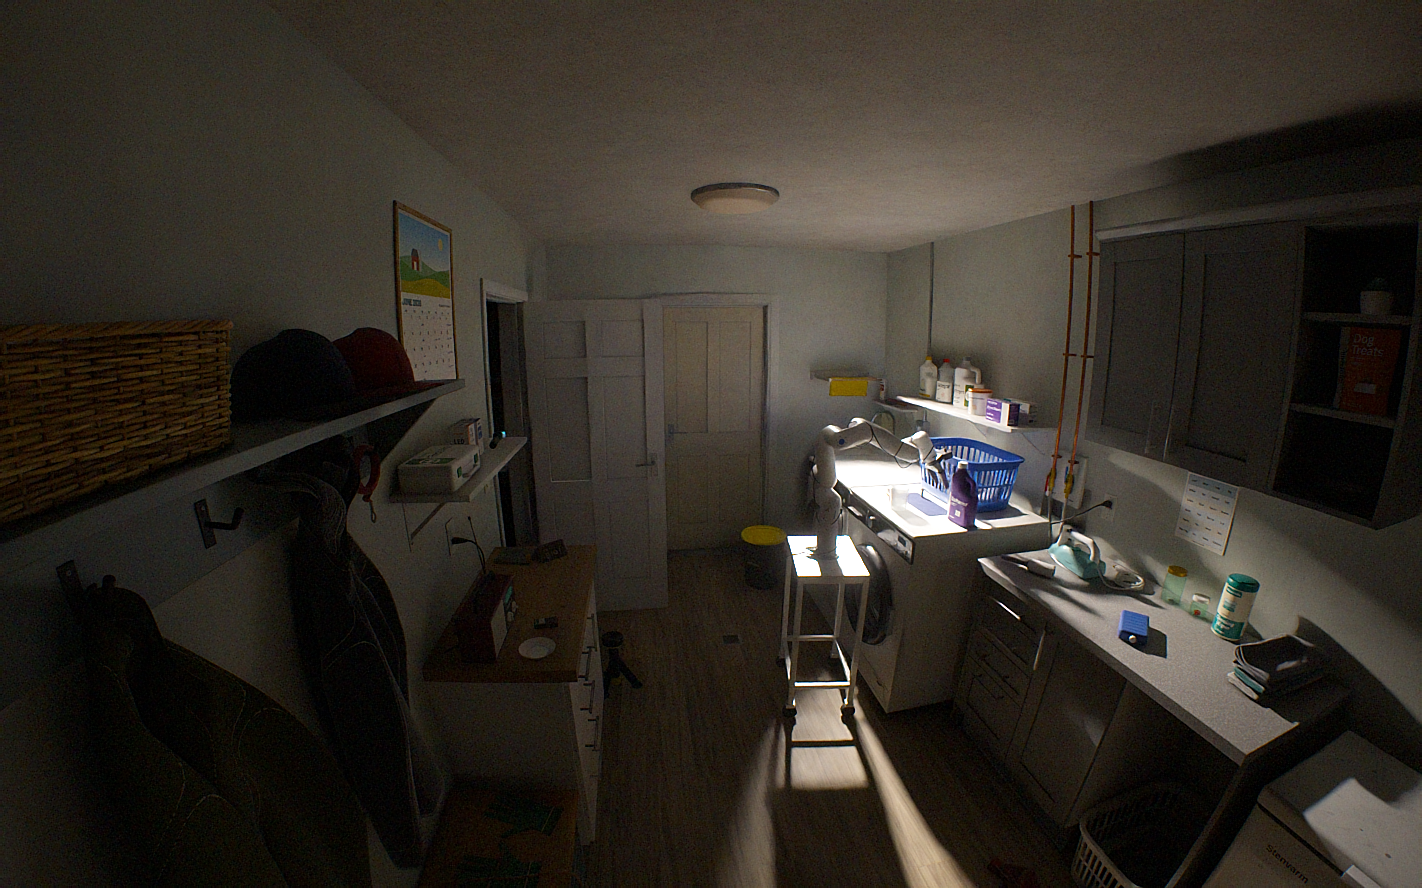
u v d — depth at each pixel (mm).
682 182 2012
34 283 327
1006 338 2514
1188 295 1192
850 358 3943
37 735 292
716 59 1001
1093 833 1328
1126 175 1444
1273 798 706
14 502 197
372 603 900
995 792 1714
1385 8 379
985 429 2733
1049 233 2114
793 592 3513
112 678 351
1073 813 1342
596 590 3227
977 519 2169
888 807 1721
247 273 680
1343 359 827
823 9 790
